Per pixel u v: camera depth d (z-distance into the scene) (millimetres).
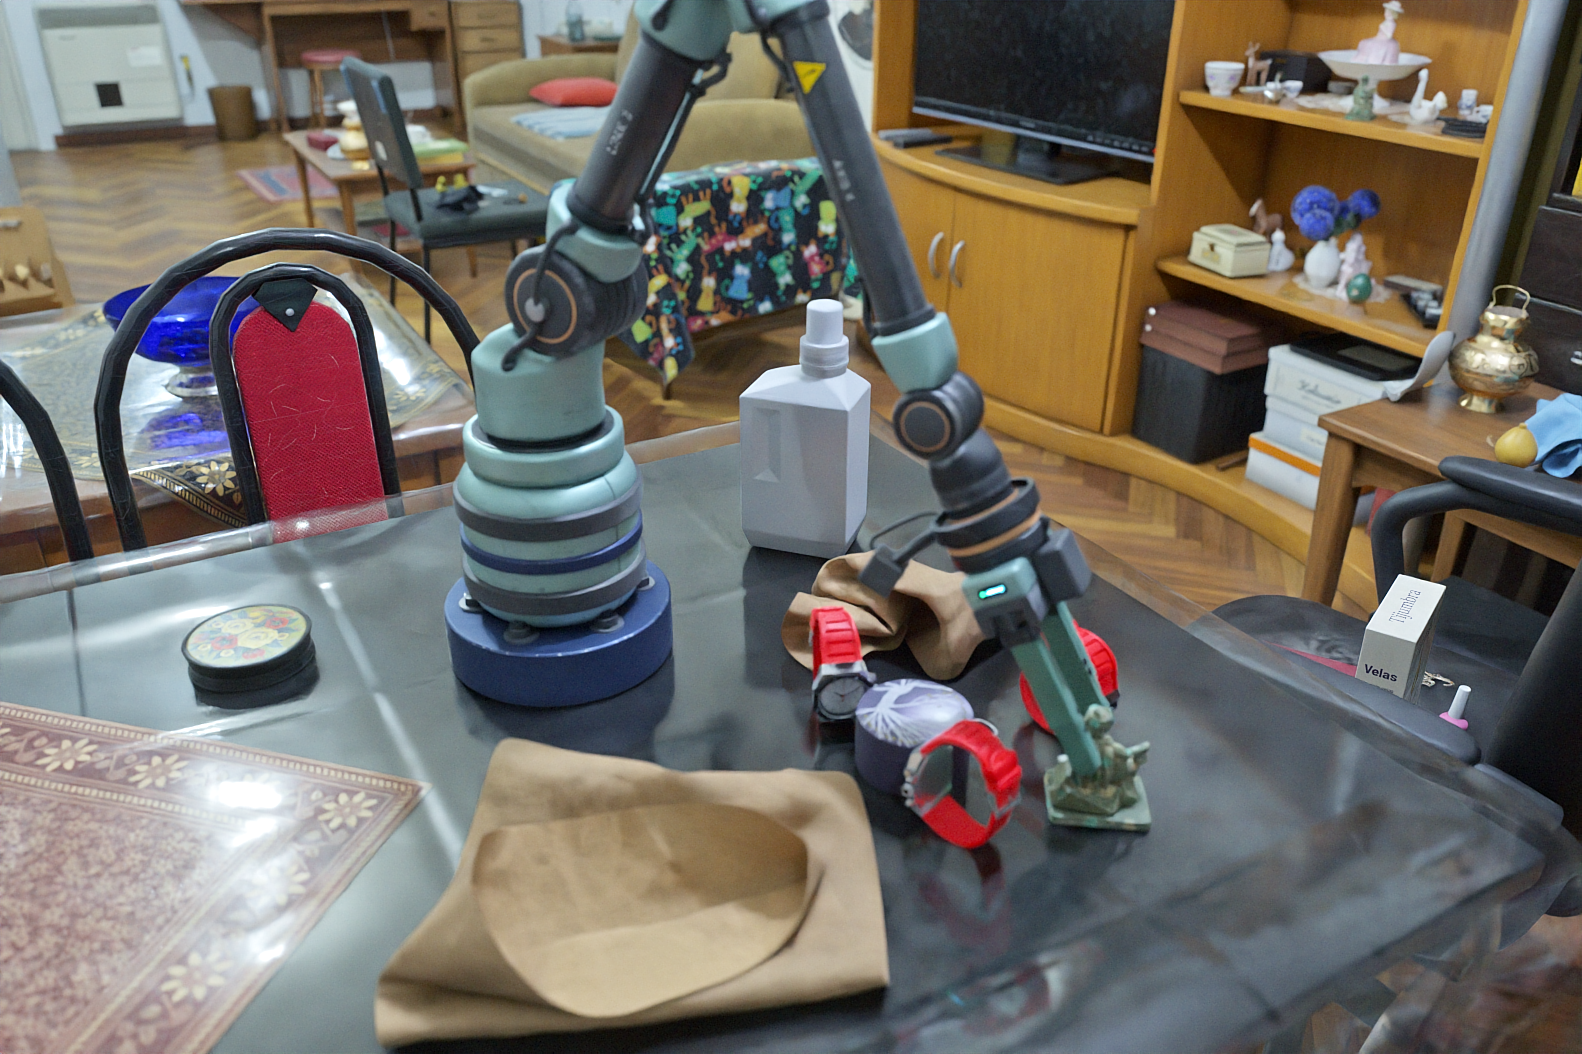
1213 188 2984
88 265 4748
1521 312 1964
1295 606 1622
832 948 689
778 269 3466
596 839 745
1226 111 2905
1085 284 3048
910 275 736
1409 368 2659
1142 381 3075
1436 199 2685
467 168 4431
